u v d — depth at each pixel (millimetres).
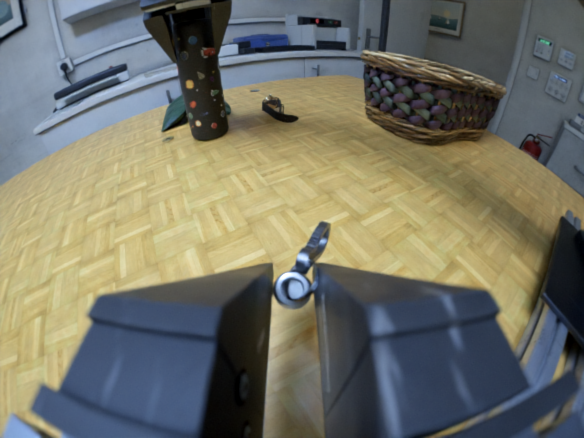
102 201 265
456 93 283
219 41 247
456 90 279
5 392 80
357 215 230
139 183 288
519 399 73
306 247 110
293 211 236
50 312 148
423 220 223
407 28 1265
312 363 135
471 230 211
